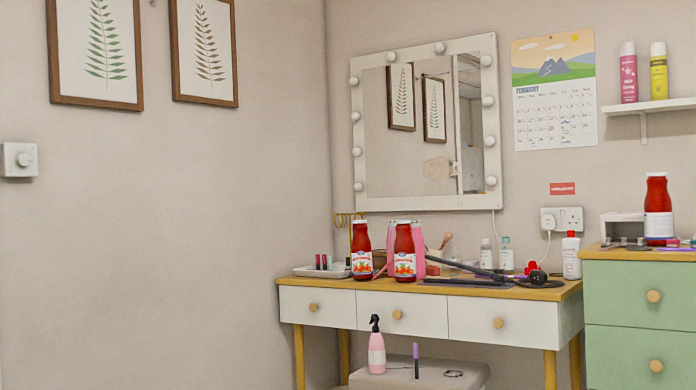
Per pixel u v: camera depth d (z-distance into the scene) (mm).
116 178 1839
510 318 1925
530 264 2204
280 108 2508
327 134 2787
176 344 2013
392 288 2143
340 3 2751
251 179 2346
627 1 2117
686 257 1652
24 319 1592
